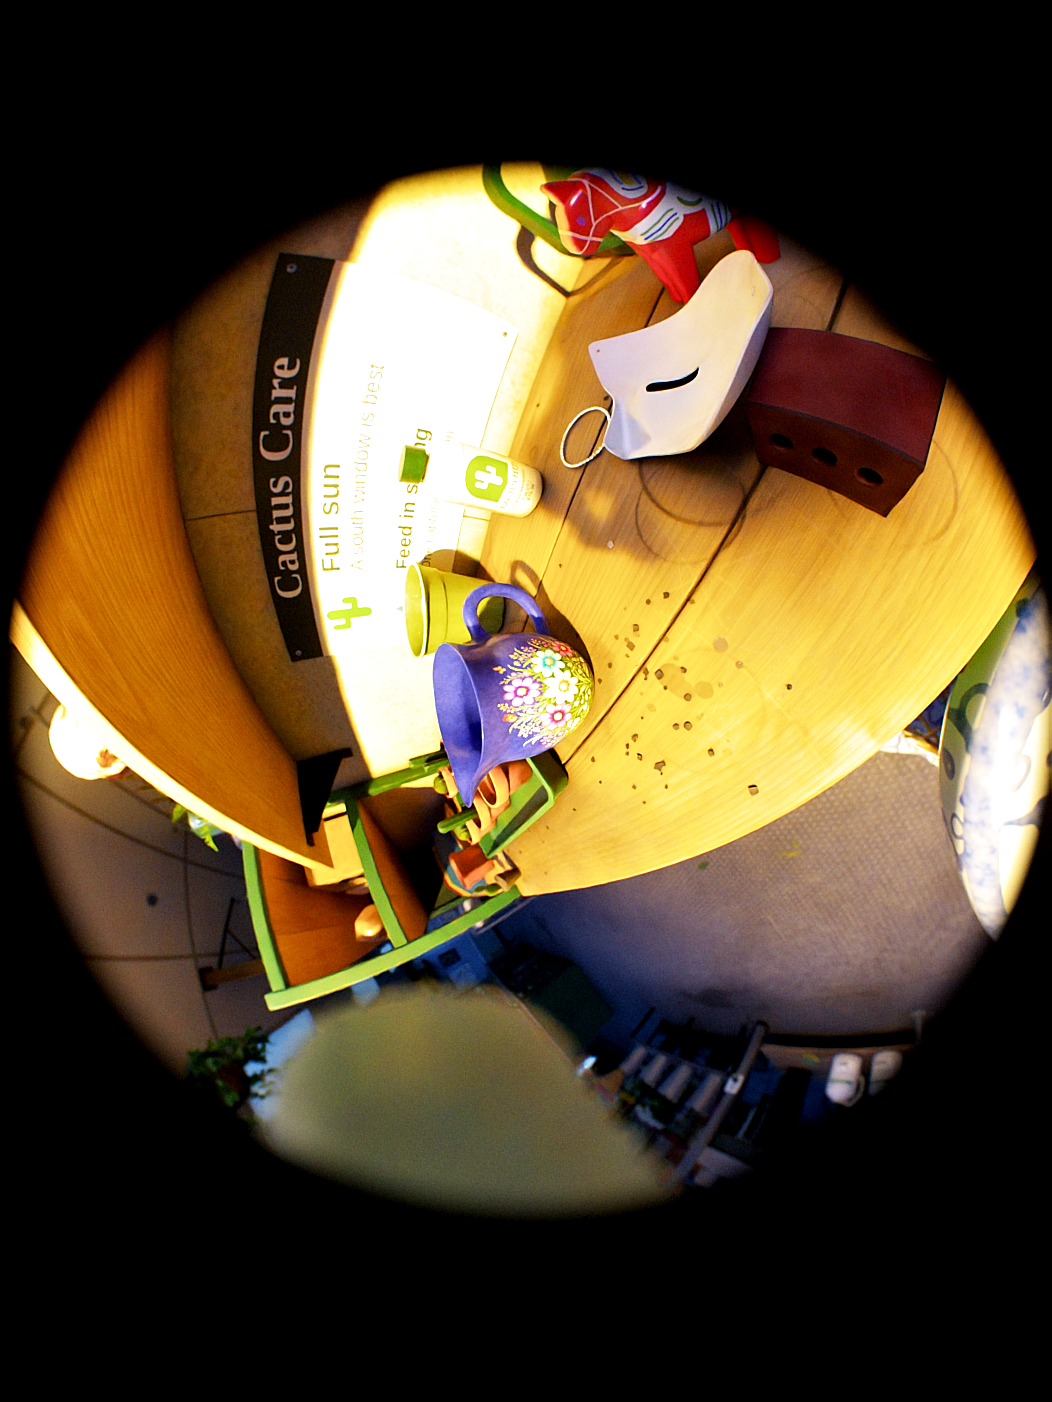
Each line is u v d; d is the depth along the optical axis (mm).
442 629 246
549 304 93
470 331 102
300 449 117
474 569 343
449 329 94
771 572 94
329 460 141
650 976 1240
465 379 143
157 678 71
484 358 130
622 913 1418
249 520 129
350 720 399
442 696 205
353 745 446
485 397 167
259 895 264
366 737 455
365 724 430
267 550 159
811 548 73
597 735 226
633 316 70
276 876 355
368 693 386
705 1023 793
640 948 1306
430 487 168
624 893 1377
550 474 195
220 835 990
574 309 92
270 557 165
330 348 64
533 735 157
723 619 123
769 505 82
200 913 478
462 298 71
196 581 114
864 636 61
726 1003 706
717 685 134
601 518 170
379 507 207
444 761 405
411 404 142
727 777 136
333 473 153
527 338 125
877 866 301
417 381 126
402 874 877
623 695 196
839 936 343
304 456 124
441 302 68
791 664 96
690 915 976
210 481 79
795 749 99
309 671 288
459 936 4912
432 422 166
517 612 285
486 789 323
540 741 164
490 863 640
